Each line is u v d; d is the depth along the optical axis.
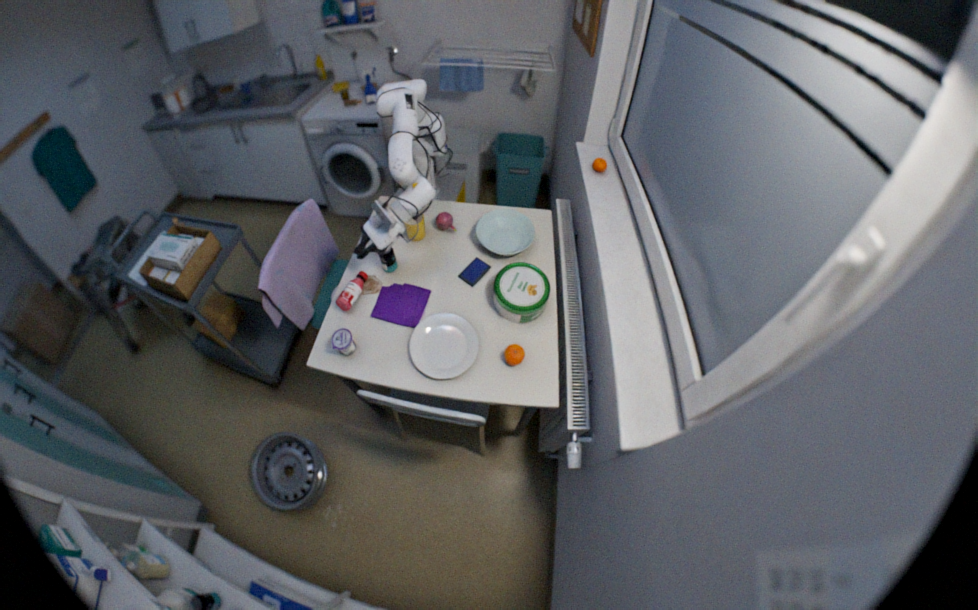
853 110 0.236
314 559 0.845
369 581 0.817
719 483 0.283
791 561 0.122
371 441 1.290
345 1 1.714
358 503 1.070
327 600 0.667
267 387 1.414
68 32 0.961
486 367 0.889
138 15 1.586
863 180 0.228
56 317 1.160
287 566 0.791
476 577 0.868
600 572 0.503
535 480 1.182
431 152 1.347
